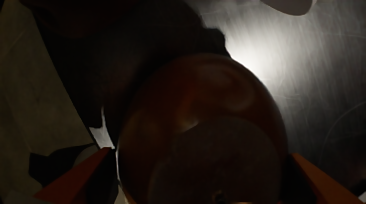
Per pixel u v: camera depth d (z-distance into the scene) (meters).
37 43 0.927
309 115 0.176
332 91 0.175
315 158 0.185
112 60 0.149
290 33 0.161
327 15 0.162
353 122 0.185
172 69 0.109
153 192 0.096
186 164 0.096
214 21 0.153
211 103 0.096
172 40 0.152
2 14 0.851
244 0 0.153
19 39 0.906
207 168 0.097
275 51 0.162
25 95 0.961
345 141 0.187
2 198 1.031
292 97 0.171
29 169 1.029
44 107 0.986
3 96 0.939
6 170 1.009
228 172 0.099
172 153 0.094
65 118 1.011
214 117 0.094
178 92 0.099
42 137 1.010
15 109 0.963
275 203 0.106
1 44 0.886
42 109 0.986
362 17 0.167
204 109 0.095
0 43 0.883
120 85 0.153
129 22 0.146
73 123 1.020
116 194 0.115
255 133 0.097
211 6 0.151
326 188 0.082
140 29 0.148
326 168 0.189
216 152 0.096
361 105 0.183
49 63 0.953
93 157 0.103
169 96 0.100
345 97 0.179
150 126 0.098
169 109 0.097
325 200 0.076
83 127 1.030
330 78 0.173
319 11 0.161
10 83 0.935
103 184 0.097
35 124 0.994
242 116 0.096
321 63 0.169
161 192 0.097
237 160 0.098
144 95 0.108
